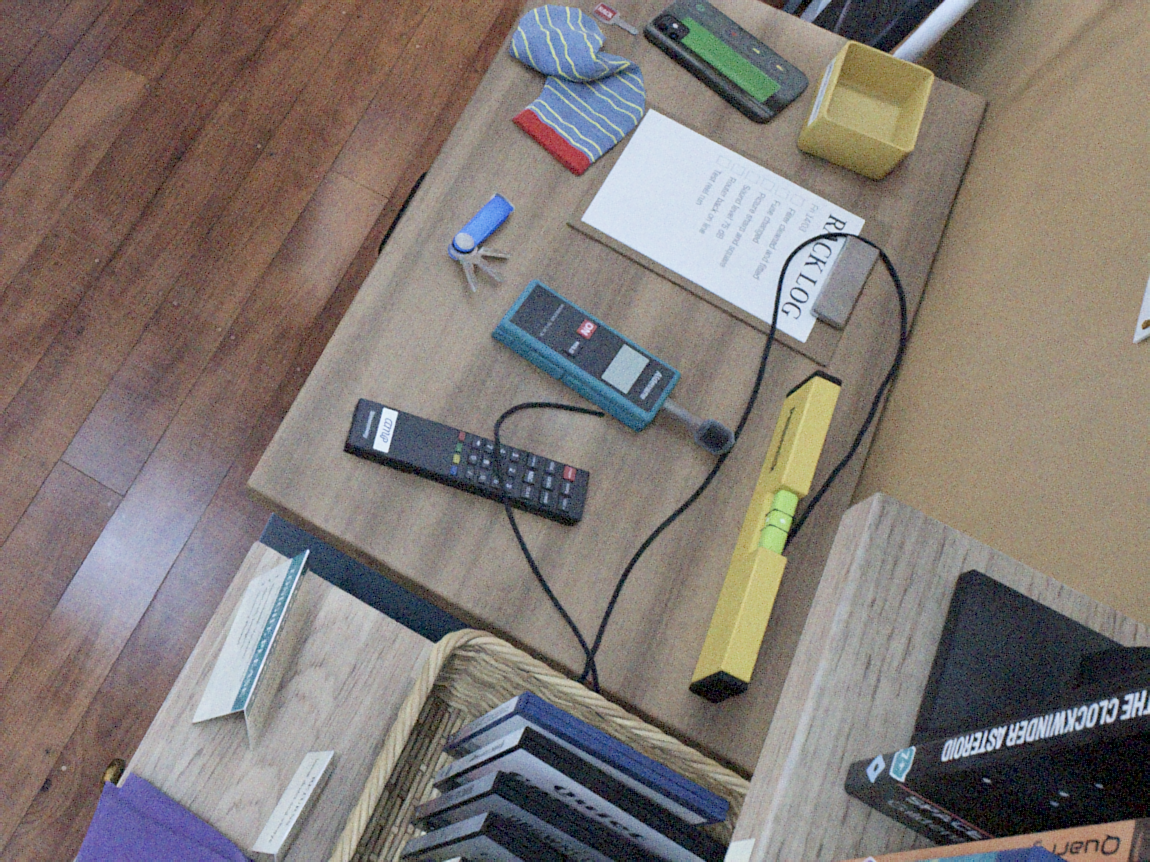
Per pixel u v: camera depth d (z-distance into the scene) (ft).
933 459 3.125
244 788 3.067
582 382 3.509
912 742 1.589
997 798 1.385
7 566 6.180
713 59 4.073
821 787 1.577
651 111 4.000
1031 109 3.716
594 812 2.547
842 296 3.675
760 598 3.136
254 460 6.455
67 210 7.124
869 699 1.627
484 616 3.271
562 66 3.990
